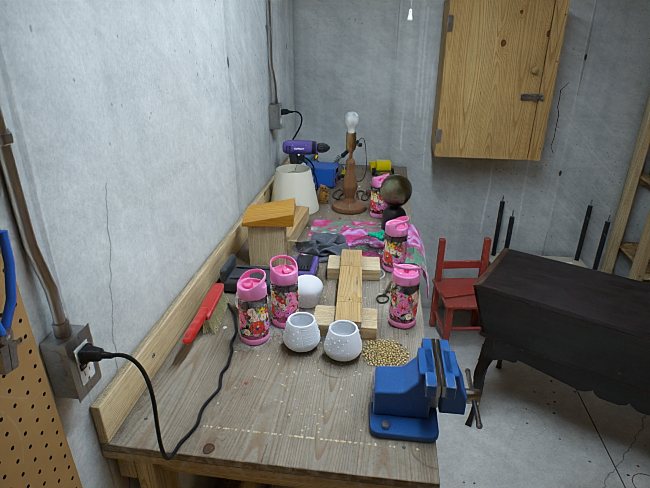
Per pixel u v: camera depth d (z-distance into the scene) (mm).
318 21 2351
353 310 1168
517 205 2608
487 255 2570
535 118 2164
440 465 1879
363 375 1034
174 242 1140
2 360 548
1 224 607
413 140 2536
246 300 1074
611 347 1635
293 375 1034
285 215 1399
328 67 2438
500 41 2050
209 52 1285
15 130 621
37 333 686
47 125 681
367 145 2581
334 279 1428
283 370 1049
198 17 1196
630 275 2362
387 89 2444
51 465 695
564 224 2617
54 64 686
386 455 839
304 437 876
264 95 1895
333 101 2507
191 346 1126
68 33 712
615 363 1661
